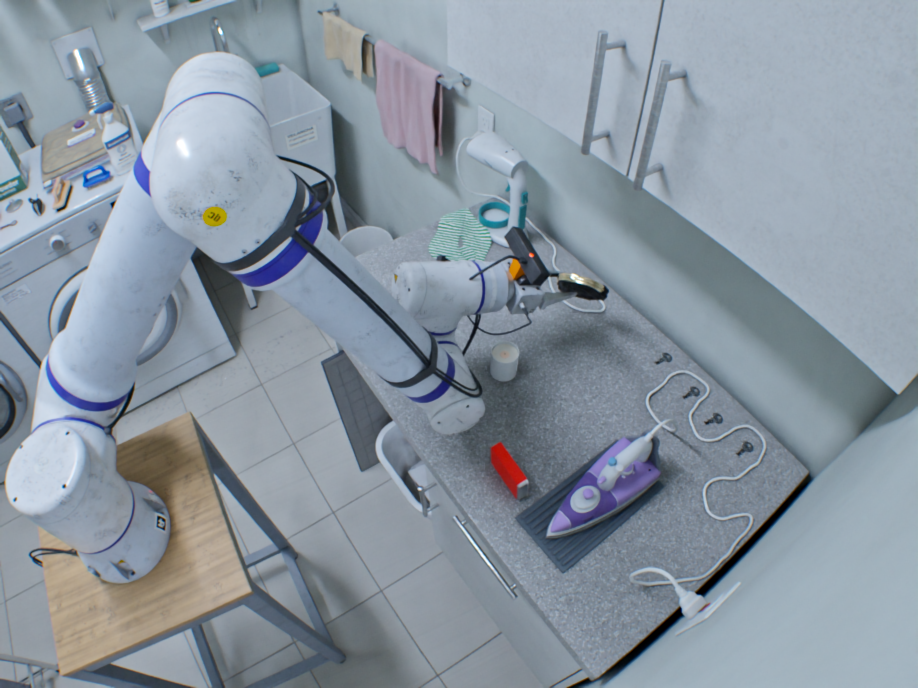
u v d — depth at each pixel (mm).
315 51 2239
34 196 1519
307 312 664
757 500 968
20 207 1485
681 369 1164
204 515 954
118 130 1459
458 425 960
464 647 1611
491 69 830
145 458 1023
